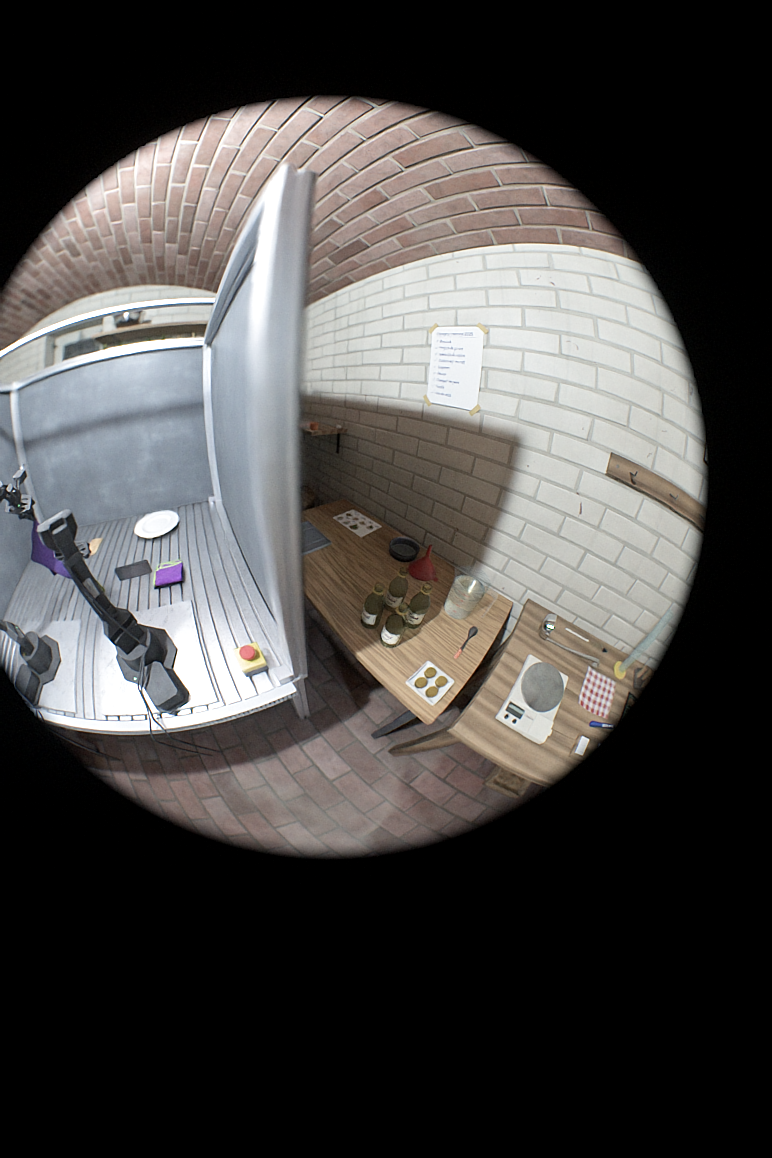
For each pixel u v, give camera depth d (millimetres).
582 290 207
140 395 886
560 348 356
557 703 155
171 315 1152
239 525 774
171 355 912
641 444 192
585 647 256
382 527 1084
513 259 342
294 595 317
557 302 301
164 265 754
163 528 963
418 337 760
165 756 292
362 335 1001
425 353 758
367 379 1048
